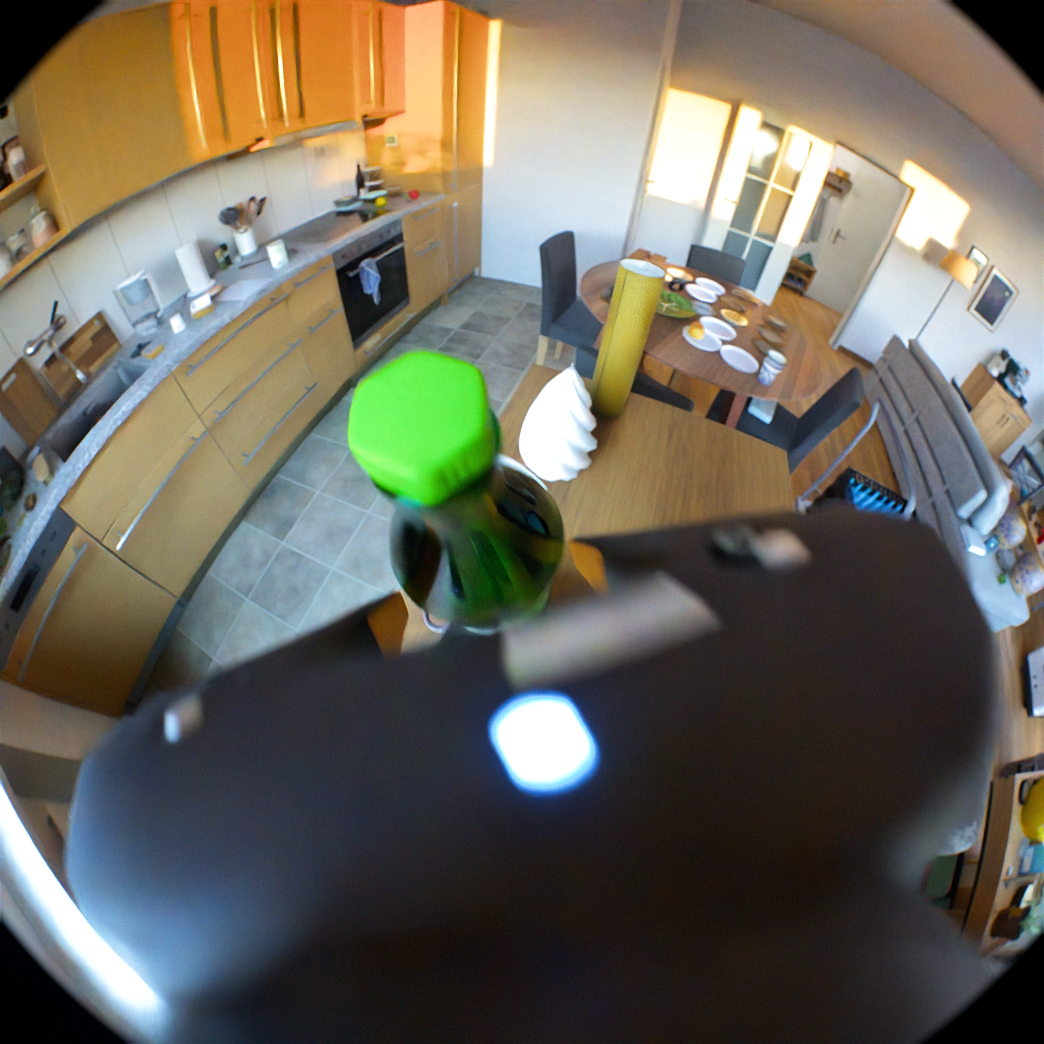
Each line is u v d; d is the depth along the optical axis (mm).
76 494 681
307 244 1411
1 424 520
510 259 2846
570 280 1799
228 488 1387
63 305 638
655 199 2783
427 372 67
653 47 1161
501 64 1487
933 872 517
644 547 83
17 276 375
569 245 1677
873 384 2516
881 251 2162
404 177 1899
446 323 2563
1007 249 1170
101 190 442
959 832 234
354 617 98
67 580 674
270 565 1491
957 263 1520
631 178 2011
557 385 399
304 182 1504
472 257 2741
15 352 498
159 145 529
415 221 1878
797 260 3569
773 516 66
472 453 65
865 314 2690
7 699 346
